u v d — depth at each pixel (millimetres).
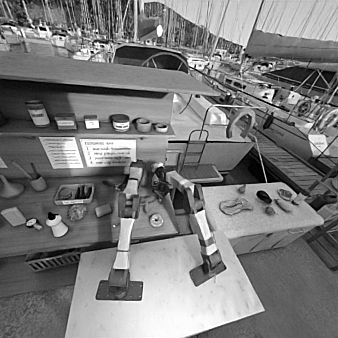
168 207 1098
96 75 561
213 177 2971
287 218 1472
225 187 1712
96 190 1142
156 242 865
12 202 985
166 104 1004
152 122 1064
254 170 3921
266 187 1795
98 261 759
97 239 869
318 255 1866
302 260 1800
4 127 806
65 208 996
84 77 513
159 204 1110
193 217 714
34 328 1156
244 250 1666
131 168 796
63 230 847
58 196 1037
